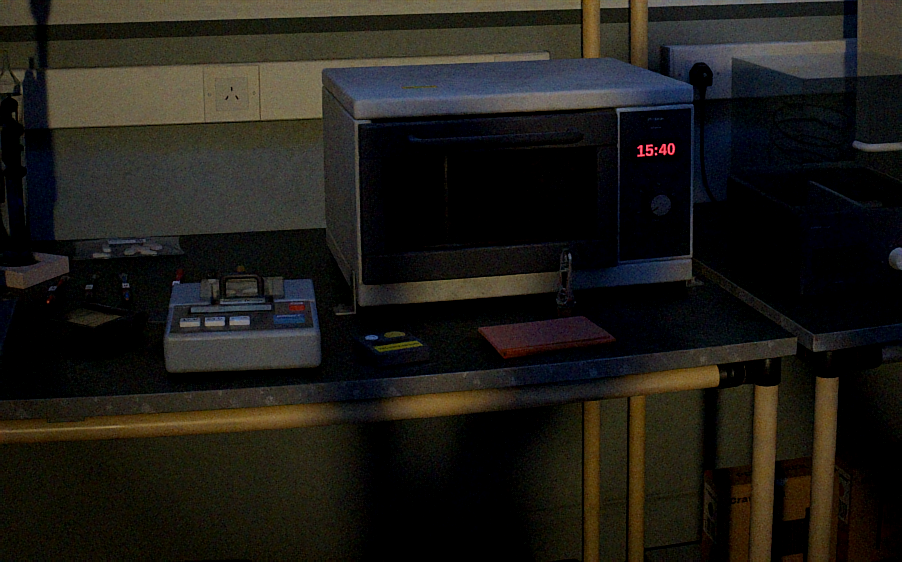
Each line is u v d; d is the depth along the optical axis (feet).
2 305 5.429
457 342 5.238
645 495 7.831
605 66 6.474
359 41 7.235
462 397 4.933
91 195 6.930
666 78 6.023
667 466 7.852
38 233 6.871
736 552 7.026
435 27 7.333
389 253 5.486
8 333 5.115
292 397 4.744
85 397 4.560
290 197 7.195
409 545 7.487
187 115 6.922
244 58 7.088
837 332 5.273
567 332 5.222
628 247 5.794
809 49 7.771
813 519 5.362
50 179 6.871
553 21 7.495
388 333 5.164
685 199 5.845
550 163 6.712
